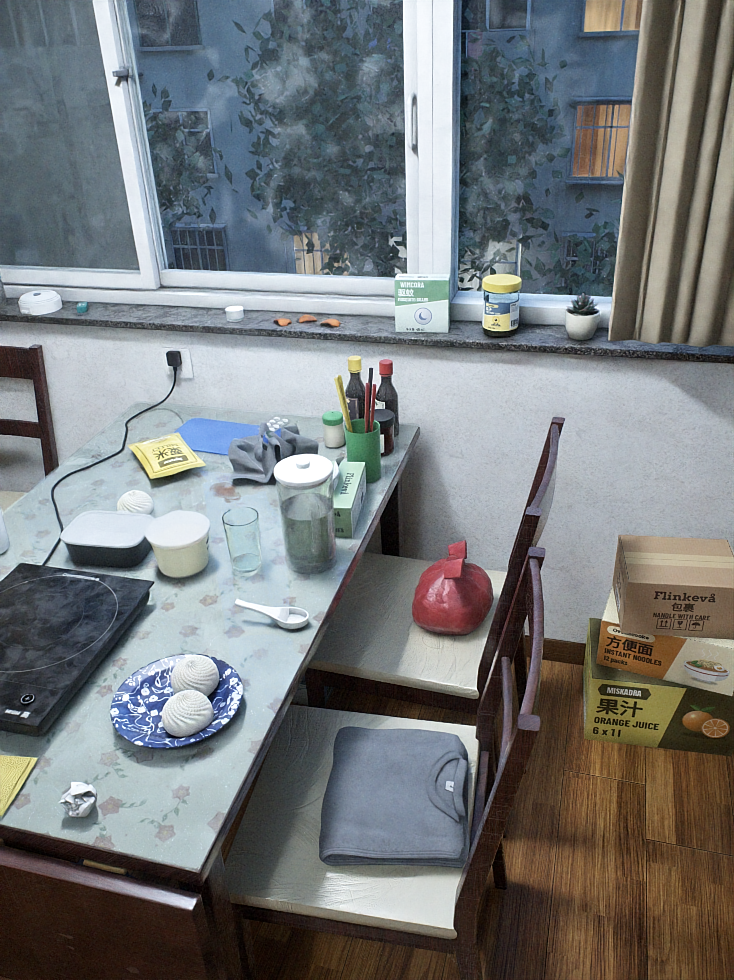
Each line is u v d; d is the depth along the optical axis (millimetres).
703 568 1978
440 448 2211
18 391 2496
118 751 1239
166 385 2344
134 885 1086
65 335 2352
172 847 1094
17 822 1138
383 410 1984
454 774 1489
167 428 2182
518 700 2242
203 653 1419
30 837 1126
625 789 2052
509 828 1970
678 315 1782
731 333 1769
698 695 2050
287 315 2231
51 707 1253
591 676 2097
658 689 2065
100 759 1227
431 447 2217
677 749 2148
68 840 1111
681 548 2051
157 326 2223
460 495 2266
